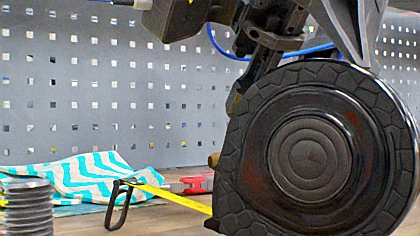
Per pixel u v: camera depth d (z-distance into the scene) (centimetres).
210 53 104.9
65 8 86.5
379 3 55.4
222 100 106.6
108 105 90.9
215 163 89.0
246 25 38.6
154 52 96.9
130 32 93.9
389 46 142.9
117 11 92.4
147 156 95.5
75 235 40.1
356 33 33.7
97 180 59.4
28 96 82.5
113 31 91.8
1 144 79.8
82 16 88.3
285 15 40.1
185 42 101.2
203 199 57.7
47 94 84.3
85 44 88.5
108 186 56.8
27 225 20.2
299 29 39.8
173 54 99.4
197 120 102.6
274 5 39.1
